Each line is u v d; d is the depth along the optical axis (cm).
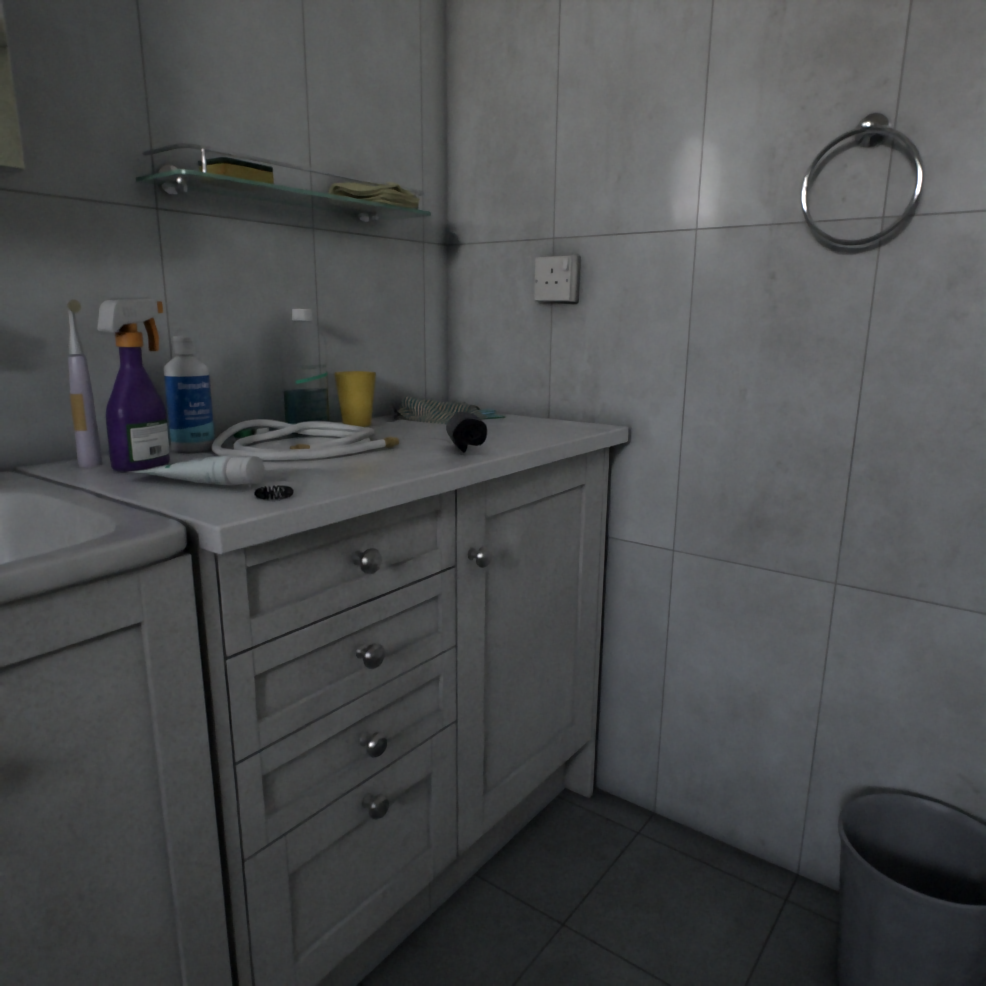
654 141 132.2
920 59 106.8
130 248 109.0
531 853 147.5
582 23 136.0
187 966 82.2
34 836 67.2
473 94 152.8
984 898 113.9
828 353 121.6
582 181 141.9
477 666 120.7
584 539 143.9
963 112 105.0
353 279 144.0
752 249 125.6
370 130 141.8
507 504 120.6
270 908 92.0
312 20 127.8
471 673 119.7
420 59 149.3
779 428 128.6
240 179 106.9
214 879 83.3
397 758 107.7
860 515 123.4
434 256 161.4
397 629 104.5
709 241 129.7
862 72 111.3
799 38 115.5
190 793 79.0
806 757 137.0
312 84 129.8
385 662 102.3
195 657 76.9
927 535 117.9
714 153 126.4
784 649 135.6
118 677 71.3
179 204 113.9
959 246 108.2
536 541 131.1
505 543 123.3
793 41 116.0
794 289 122.9
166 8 107.9
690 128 128.0
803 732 136.4
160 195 111.4
